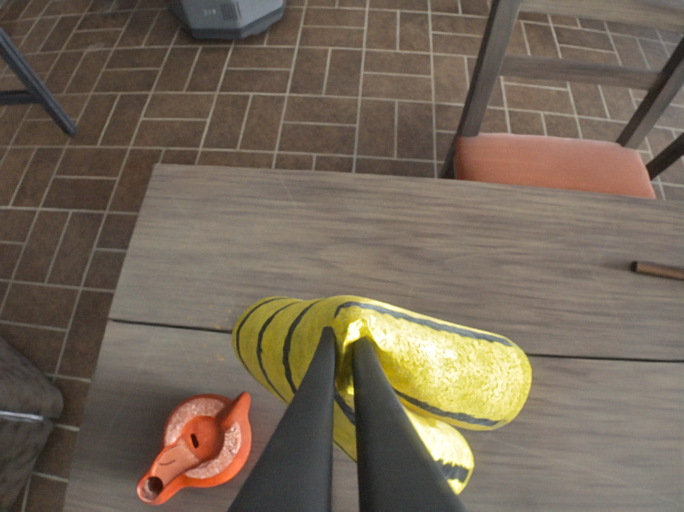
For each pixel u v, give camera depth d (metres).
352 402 0.114
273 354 0.173
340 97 1.479
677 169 1.340
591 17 0.590
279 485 0.055
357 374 0.092
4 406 0.820
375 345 0.115
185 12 1.467
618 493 0.307
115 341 0.367
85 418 0.339
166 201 0.425
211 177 0.436
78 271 1.225
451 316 0.371
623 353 0.353
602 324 0.364
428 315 0.372
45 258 1.246
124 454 0.328
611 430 0.327
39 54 1.653
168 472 0.295
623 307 0.370
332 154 1.377
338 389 0.111
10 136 1.462
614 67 0.663
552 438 0.327
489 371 0.130
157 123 1.453
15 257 1.250
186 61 1.582
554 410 0.336
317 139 1.403
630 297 0.373
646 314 0.366
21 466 0.921
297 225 0.410
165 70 1.565
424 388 0.123
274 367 0.175
